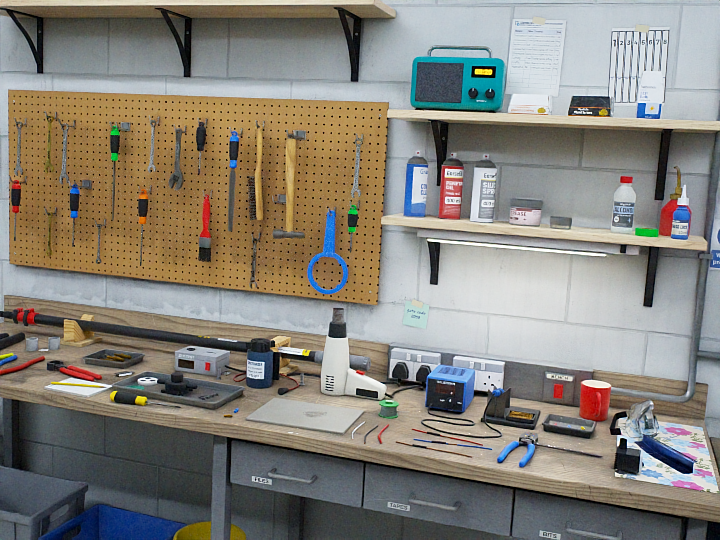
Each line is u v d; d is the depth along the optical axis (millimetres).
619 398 2362
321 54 2542
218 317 2766
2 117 2946
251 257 2674
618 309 2353
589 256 2360
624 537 1825
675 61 2228
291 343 2670
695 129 2050
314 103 2543
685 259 2280
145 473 2935
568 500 1855
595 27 2282
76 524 2682
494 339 2477
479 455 1926
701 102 2220
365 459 1946
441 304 2516
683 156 2250
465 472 1872
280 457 2074
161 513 2933
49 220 2862
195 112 2675
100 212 2835
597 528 1842
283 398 2283
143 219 2722
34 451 3081
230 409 2163
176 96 2690
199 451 2852
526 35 2340
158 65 2724
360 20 2485
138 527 2735
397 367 2439
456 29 2403
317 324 2654
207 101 2657
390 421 2136
